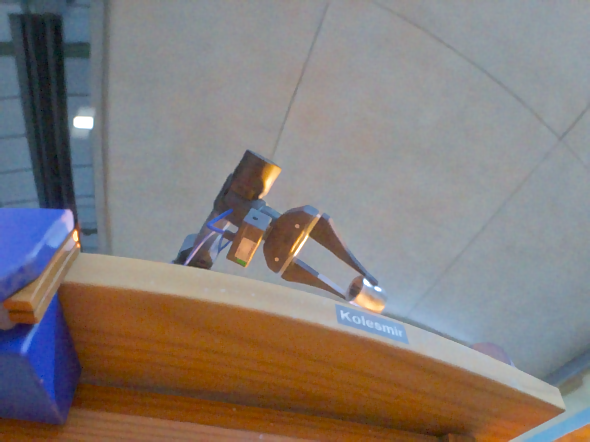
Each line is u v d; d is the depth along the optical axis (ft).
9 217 0.554
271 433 1.260
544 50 1.792
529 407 1.337
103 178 3.747
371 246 5.225
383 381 1.190
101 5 1.586
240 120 3.221
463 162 3.525
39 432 0.966
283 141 3.527
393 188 4.131
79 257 0.755
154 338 0.954
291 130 3.371
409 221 4.665
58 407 0.886
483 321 6.762
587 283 5.111
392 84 2.658
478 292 5.971
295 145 3.583
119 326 0.890
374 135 3.366
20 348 0.619
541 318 6.376
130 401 1.125
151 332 0.927
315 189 4.252
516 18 1.582
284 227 1.315
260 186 1.208
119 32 1.935
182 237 5.020
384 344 0.996
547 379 8.097
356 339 0.977
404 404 1.347
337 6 1.846
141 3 1.691
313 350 1.031
